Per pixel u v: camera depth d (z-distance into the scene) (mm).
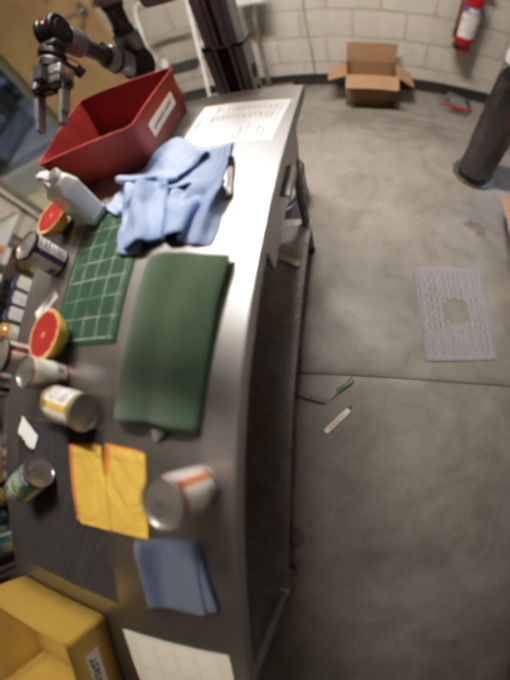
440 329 1319
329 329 1317
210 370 433
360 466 1271
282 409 1049
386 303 1328
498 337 1318
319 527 1249
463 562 1234
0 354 326
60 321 388
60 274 446
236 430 427
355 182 1388
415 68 1292
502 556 1235
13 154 1526
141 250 452
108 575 402
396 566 1235
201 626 398
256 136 475
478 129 1037
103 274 447
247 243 451
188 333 413
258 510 1021
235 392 431
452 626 1204
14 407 427
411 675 1177
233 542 413
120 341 438
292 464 1271
